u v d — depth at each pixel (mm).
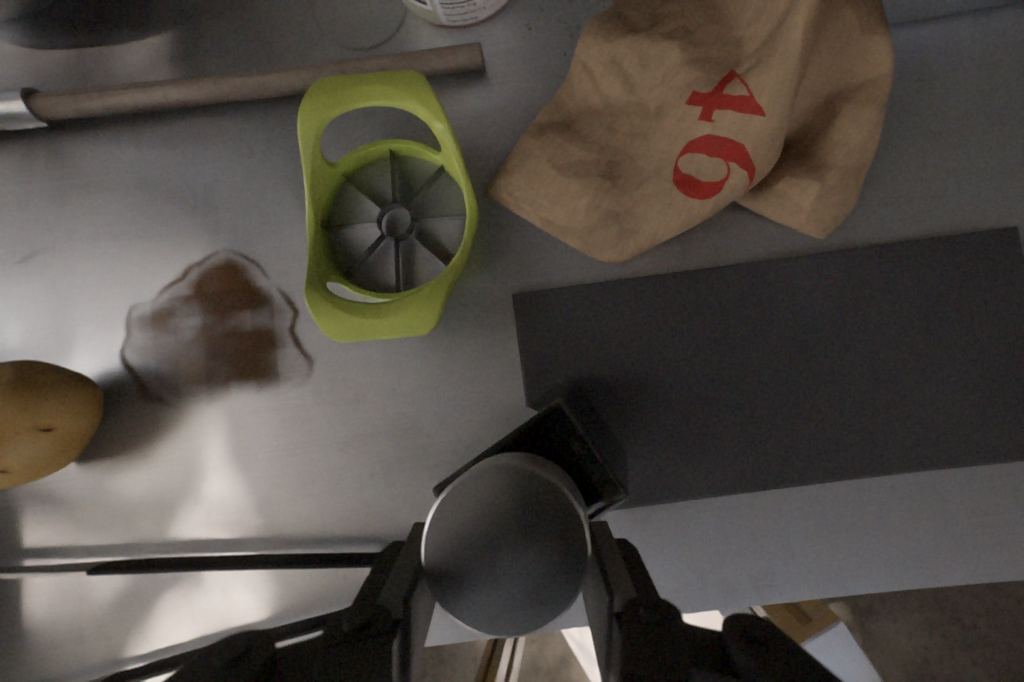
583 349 287
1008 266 285
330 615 271
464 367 293
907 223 293
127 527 291
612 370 286
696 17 275
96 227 306
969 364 281
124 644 286
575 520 105
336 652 78
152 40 314
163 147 309
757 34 249
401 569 104
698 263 294
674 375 285
